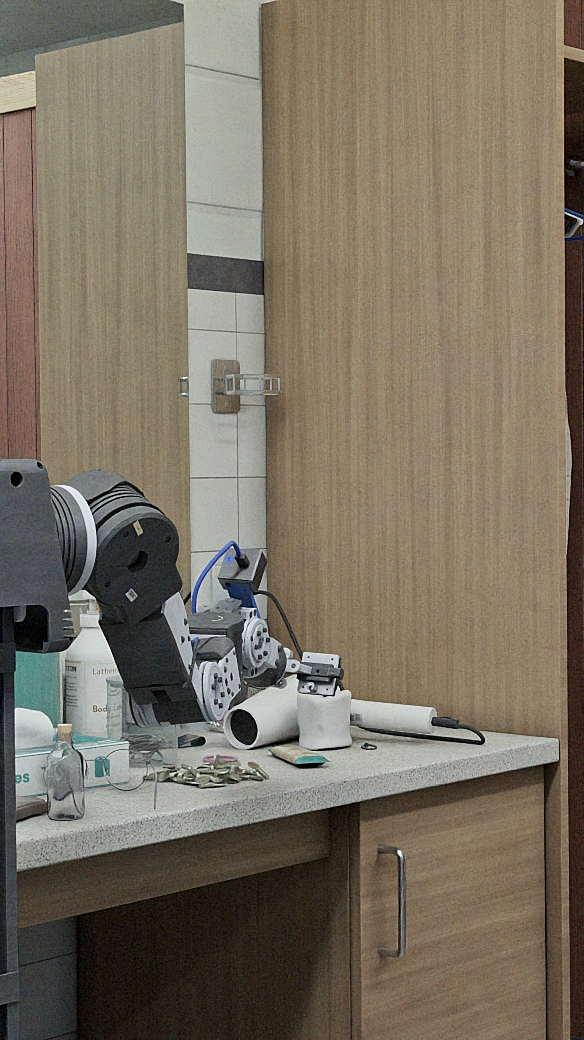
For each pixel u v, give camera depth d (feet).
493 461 9.067
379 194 9.480
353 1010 7.988
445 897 8.360
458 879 8.426
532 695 8.955
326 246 9.715
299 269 9.839
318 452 9.787
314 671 7.238
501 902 8.658
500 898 8.652
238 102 9.868
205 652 6.401
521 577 8.979
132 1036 8.867
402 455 9.427
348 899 7.983
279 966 8.248
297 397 9.871
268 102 9.950
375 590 9.563
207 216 9.712
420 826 8.229
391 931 8.093
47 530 5.430
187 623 6.102
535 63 8.854
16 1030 5.502
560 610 8.847
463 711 9.222
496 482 9.059
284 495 9.948
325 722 8.545
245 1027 8.391
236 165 9.861
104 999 8.986
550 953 8.928
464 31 9.115
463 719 9.223
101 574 5.647
